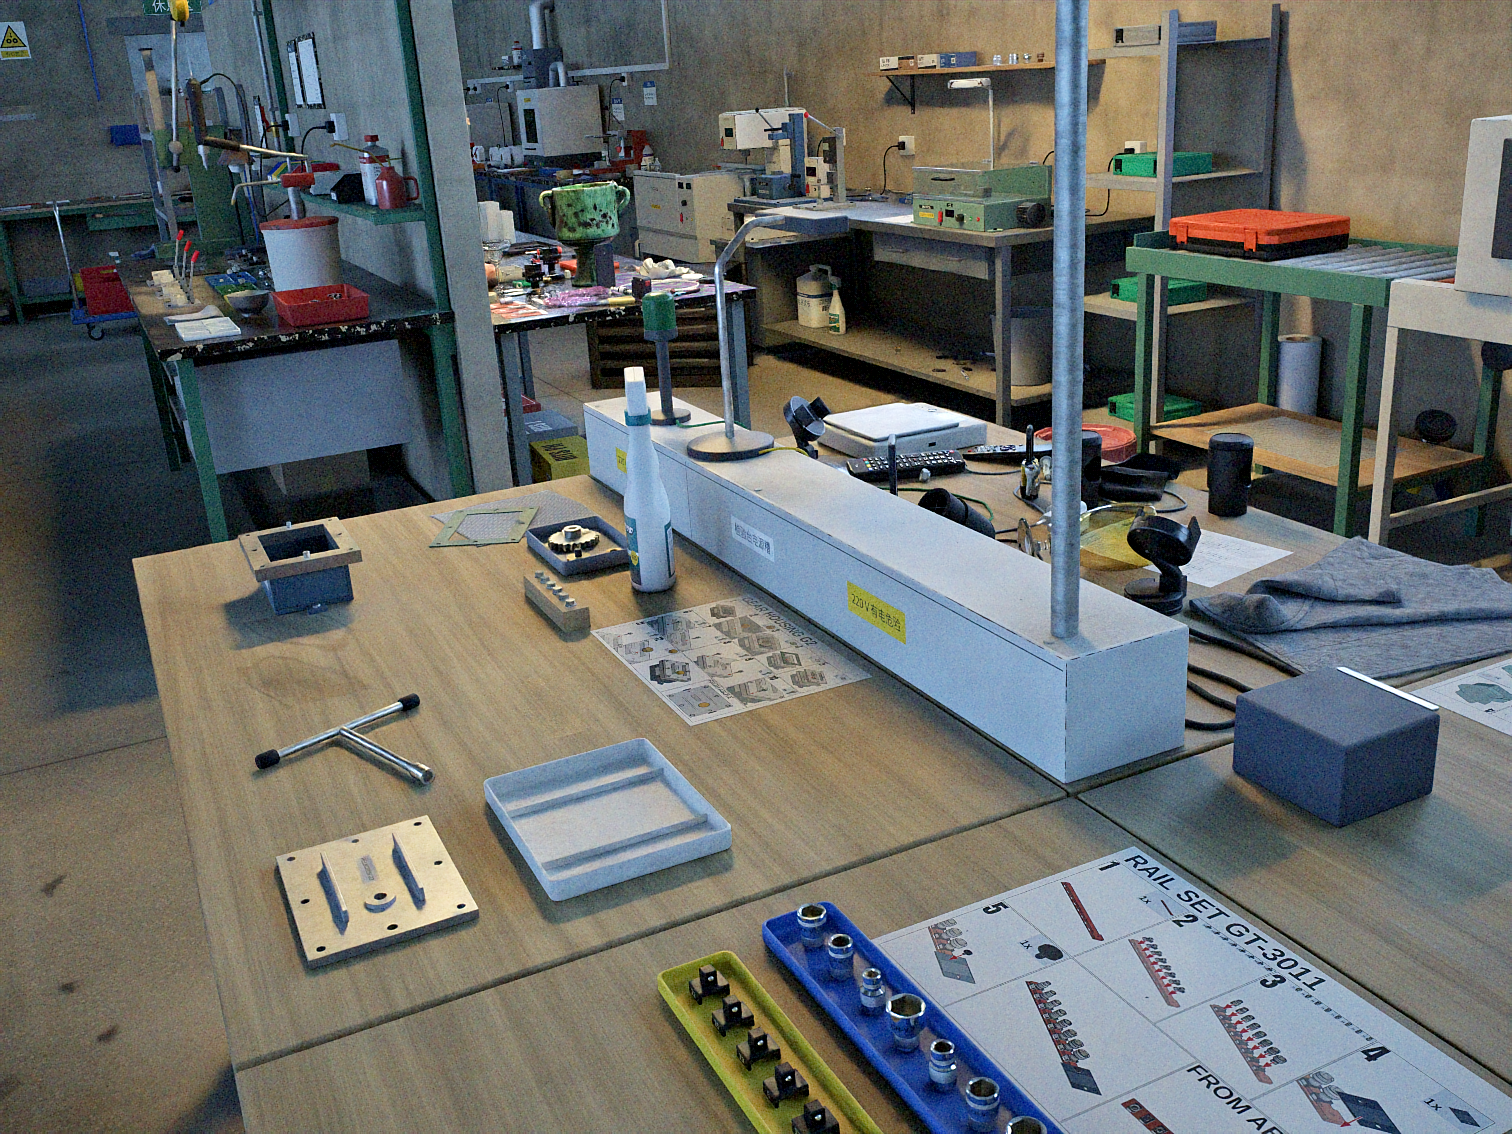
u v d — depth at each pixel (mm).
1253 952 983
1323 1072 865
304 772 1342
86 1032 2270
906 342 6368
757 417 5969
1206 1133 824
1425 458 3953
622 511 2081
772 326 6986
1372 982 945
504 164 10677
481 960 1034
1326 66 4409
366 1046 949
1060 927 1026
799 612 1652
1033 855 1121
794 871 1121
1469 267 3220
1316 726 1138
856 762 1289
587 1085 898
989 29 5911
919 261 5461
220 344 3498
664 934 1051
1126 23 5170
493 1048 939
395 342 3795
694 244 7601
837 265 7262
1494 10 3870
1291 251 3992
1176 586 1585
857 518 1589
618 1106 878
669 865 1135
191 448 3900
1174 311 4682
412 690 1509
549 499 2164
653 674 1506
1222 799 1184
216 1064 2173
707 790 1257
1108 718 1224
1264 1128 824
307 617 1742
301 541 1873
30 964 2463
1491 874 1055
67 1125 2064
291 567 1729
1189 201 5063
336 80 4558
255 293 3958
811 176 6514
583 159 10155
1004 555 1440
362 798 1285
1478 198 3165
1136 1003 939
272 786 1319
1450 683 1362
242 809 1279
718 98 8404
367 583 1849
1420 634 1468
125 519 5108
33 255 10618
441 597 1779
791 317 7228
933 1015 928
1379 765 1126
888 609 1451
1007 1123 796
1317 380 4615
